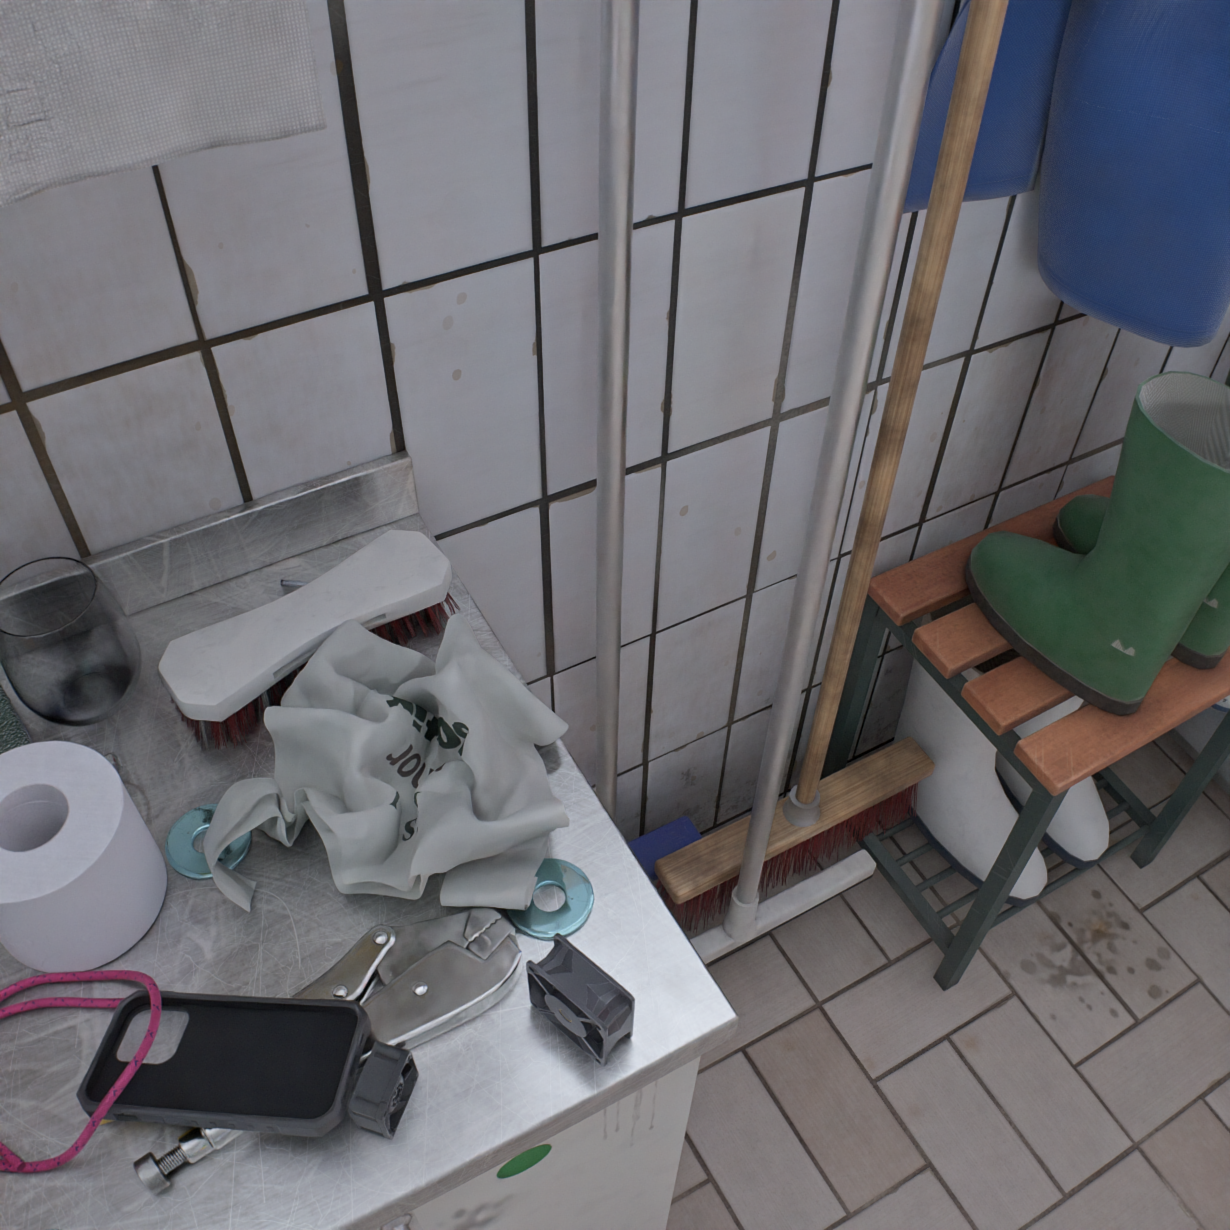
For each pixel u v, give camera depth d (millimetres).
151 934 695
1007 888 1372
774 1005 1563
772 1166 1420
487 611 1101
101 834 636
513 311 877
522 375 925
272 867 731
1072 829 1593
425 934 687
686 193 884
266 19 427
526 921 709
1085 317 1281
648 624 1252
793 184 933
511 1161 718
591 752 1372
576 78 768
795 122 887
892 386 967
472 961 675
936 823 1605
